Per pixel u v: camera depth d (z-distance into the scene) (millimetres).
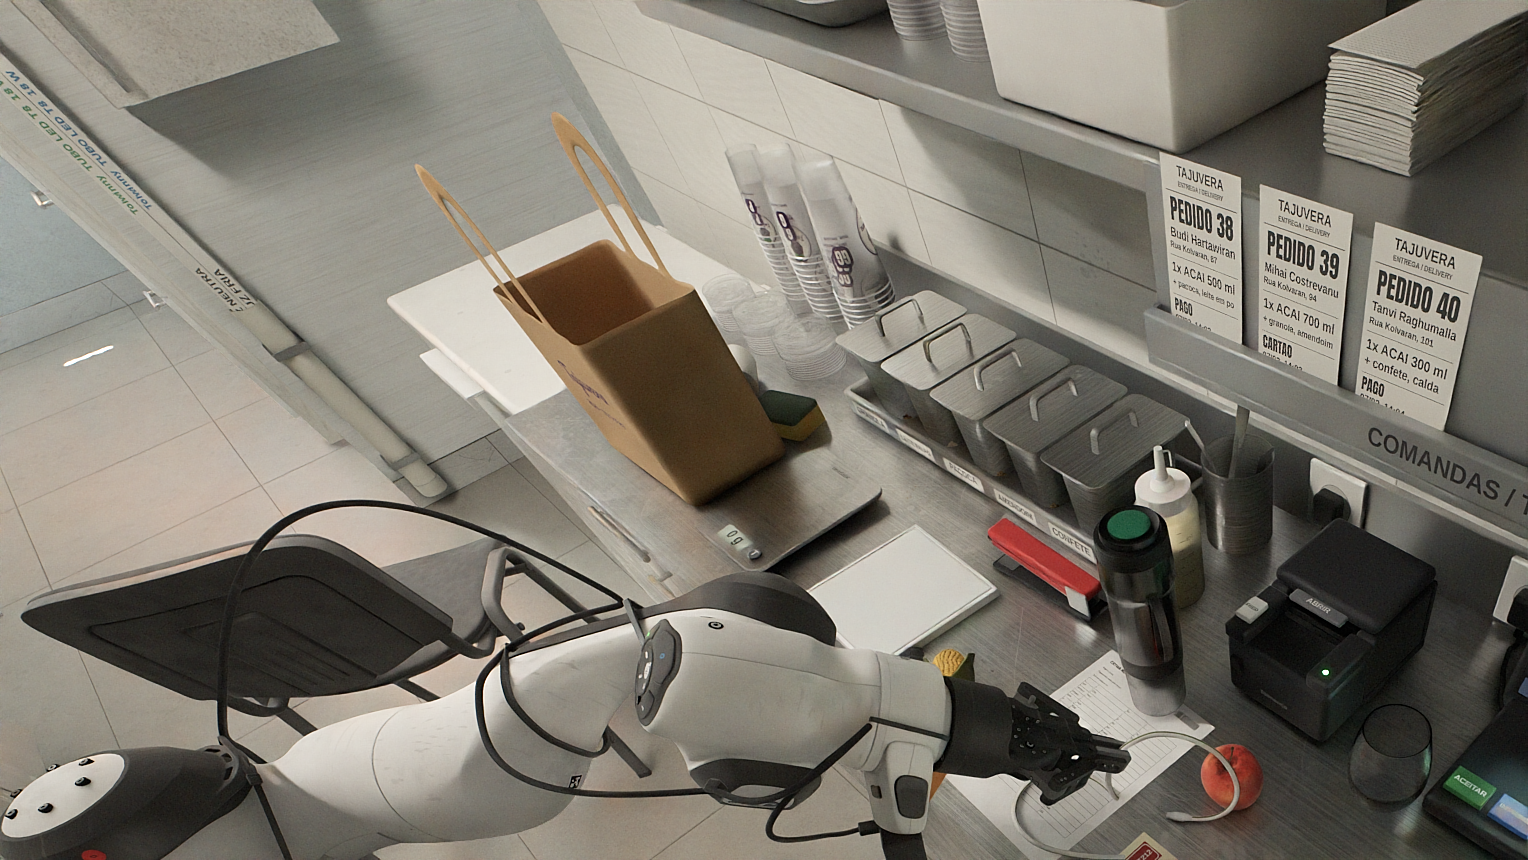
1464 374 470
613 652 597
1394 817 795
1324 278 489
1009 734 600
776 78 1176
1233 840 793
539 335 1016
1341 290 486
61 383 3276
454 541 2582
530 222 2494
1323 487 948
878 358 1088
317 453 2894
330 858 591
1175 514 852
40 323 3468
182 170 1996
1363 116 486
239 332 2202
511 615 2384
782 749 516
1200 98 508
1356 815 799
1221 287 546
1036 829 813
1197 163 518
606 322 1116
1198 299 566
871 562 1019
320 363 2297
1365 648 776
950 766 591
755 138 1327
